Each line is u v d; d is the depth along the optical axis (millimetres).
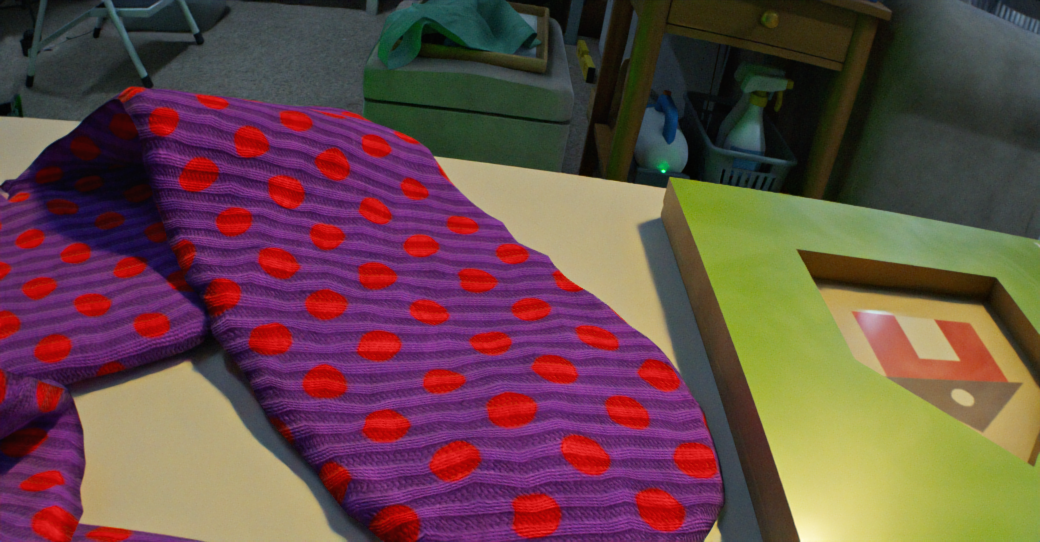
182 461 105
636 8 1338
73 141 145
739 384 129
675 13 1236
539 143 1303
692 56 2148
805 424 119
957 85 1222
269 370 117
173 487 101
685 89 2187
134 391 114
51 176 148
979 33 1202
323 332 127
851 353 137
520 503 103
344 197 154
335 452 108
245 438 112
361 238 149
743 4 1225
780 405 122
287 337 124
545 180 198
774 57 1639
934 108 1268
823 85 1557
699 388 140
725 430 132
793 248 167
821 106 1565
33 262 127
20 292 118
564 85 1267
